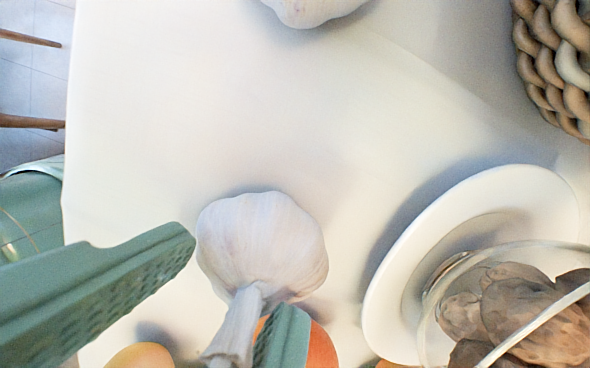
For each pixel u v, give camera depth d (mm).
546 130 91
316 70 80
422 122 87
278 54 78
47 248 249
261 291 56
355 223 102
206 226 64
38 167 295
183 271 108
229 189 95
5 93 701
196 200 96
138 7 70
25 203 242
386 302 98
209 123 85
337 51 78
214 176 93
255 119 86
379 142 90
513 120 89
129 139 86
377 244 106
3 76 680
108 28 71
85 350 133
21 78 688
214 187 94
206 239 62
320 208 98
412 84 82
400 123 87
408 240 84
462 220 86
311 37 76
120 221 97
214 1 71
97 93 79
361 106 85
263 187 95
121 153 87
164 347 119
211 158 90
